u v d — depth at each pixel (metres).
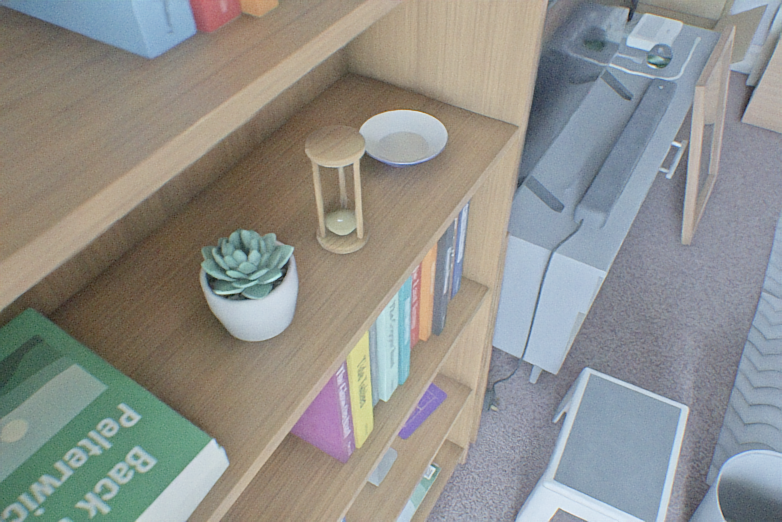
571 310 1.428
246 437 0.521
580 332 1.800
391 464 1.173
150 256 0.662
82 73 0.343
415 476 1.159
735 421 1.604
